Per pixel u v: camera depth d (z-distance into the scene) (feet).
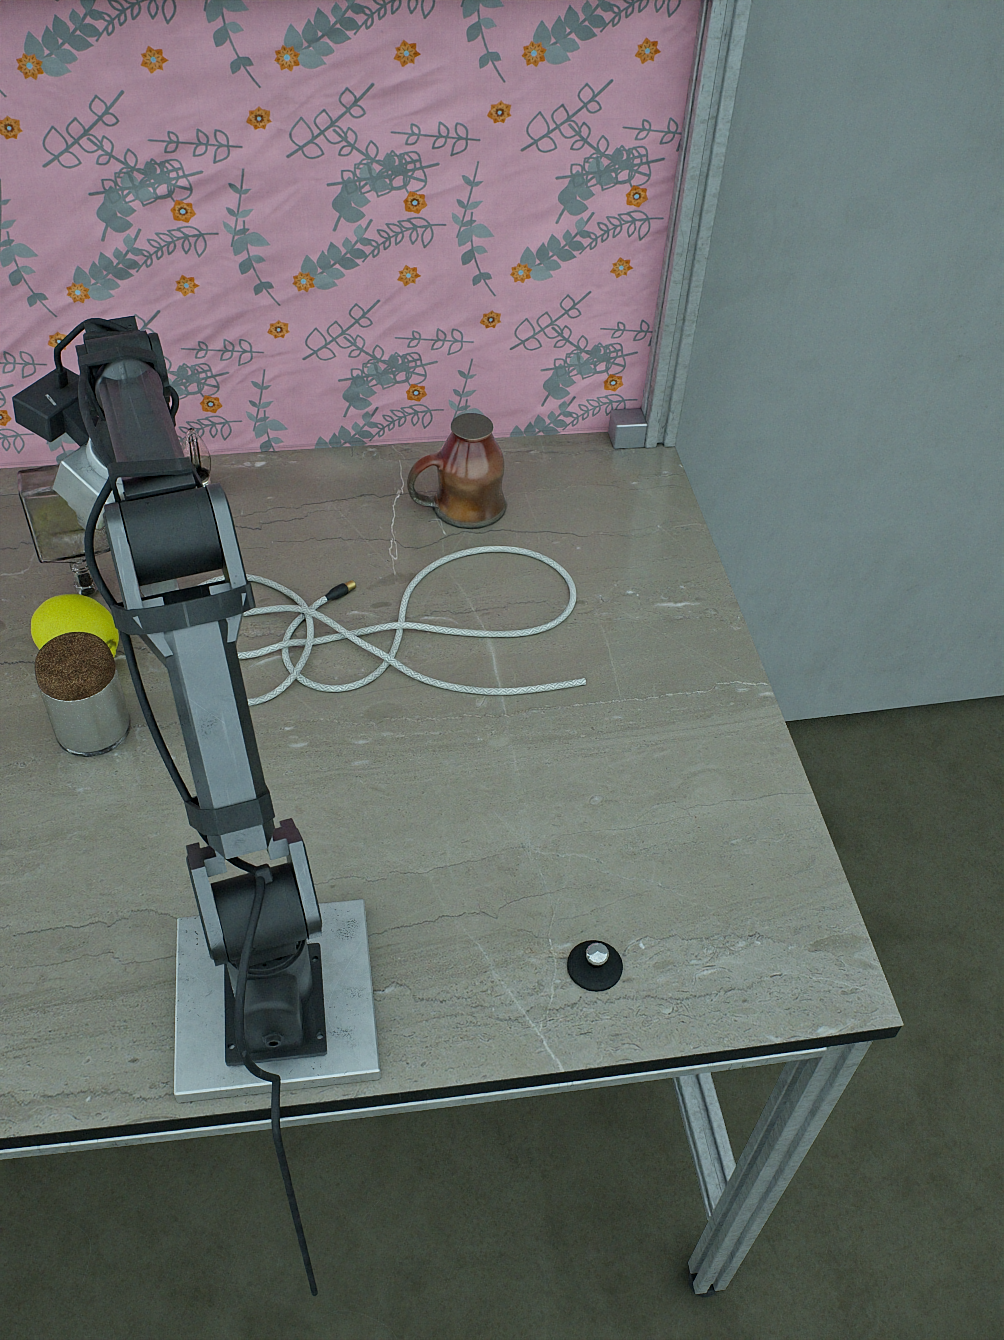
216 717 2.790
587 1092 5.942
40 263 4.282
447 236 4.455
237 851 2.903
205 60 3.875
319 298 4.557
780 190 4.972
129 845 3.700
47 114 3.917
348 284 4.534
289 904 2.969
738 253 5.152
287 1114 3.217
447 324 4.721
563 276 4.646
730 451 5.941
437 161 4.242
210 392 4.777
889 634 7.182
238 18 3.798
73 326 4.480
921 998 6.362
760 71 4.591
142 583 2.810
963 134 4.929
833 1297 5.338
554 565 4.603
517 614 4.446
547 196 4.400
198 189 4.182
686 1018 3.400
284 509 4.779
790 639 7.048
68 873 3.622
